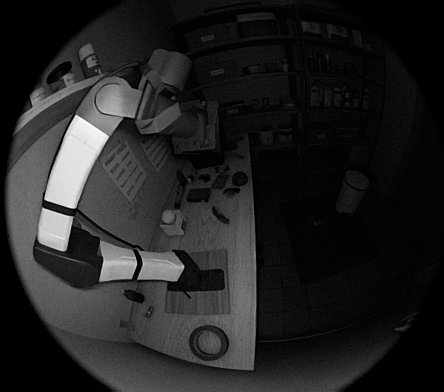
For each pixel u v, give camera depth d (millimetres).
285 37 714
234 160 901
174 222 586
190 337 315
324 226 1322
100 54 277
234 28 905
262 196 1784
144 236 594
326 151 1740
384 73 605
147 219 630
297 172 1753
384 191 1216
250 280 433
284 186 1811
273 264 1220
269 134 1470
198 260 509
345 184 1144
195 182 838
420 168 619
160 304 420
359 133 1291
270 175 1822
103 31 220
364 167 1531
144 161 639
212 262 494
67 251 133
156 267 285
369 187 1271
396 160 932
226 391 145
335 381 91
